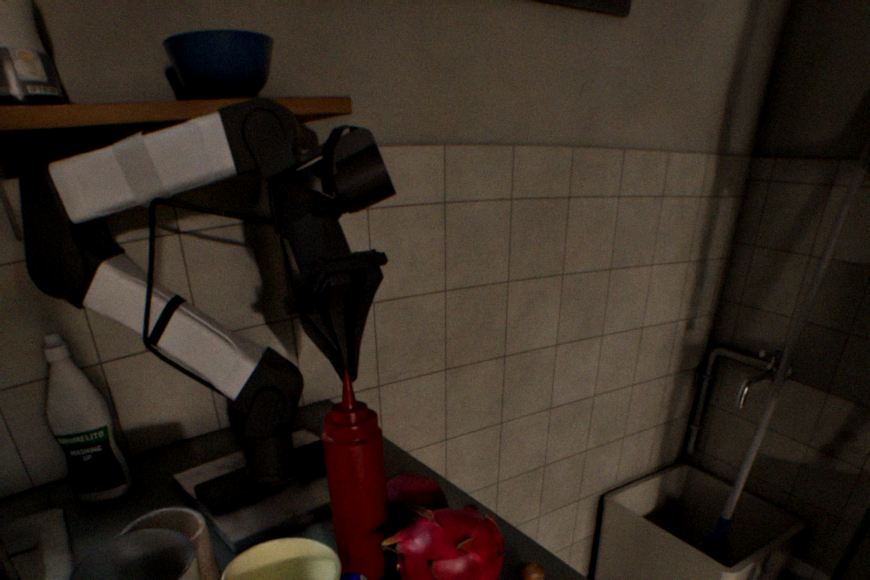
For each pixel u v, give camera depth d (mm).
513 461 1332
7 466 747
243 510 675
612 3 852
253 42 535
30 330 679
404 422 1104
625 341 1329
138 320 579
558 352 1228
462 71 801
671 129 1073
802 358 1328
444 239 940
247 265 792
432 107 810
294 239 529
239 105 458
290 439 701
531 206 994
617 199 1089
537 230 1029
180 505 723
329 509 688
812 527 1471
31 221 490
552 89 894
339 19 681
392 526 597
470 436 1217
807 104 1106
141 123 501
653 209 1155
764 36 1072
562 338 1213
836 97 1062
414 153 829
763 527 1576
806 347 1309
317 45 684
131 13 572
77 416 661
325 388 973
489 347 1119
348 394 484
